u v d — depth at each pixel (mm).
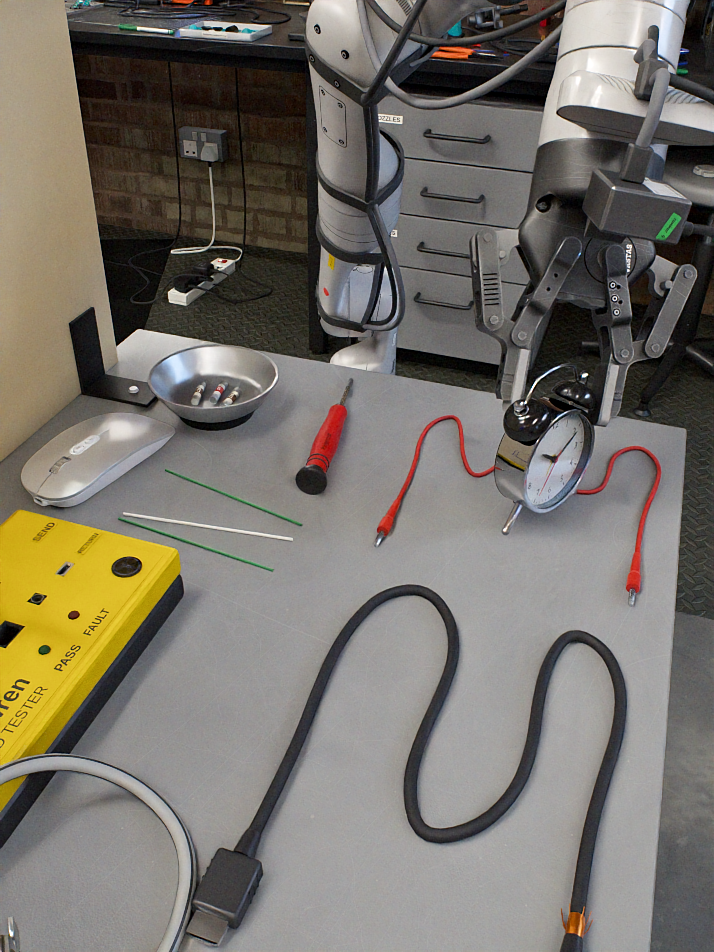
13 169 549
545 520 558
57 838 374
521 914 351
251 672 452
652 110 425
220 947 338
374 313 1121
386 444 625
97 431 588
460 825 377
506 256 520
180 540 535
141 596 446
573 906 347
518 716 432
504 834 380
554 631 479
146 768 404
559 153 499
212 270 2586
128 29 1948
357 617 477
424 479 592
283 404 667
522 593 503
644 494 583
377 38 731
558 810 390
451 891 359
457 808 390
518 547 536
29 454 607
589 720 431
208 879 350
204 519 553
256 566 518
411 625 481
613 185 431
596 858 371
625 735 424
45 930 342
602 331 541
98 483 561
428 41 659
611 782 402
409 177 1939
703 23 2002
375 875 364
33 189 571
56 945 337
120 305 2512
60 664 406
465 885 361
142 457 595
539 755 414
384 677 451
